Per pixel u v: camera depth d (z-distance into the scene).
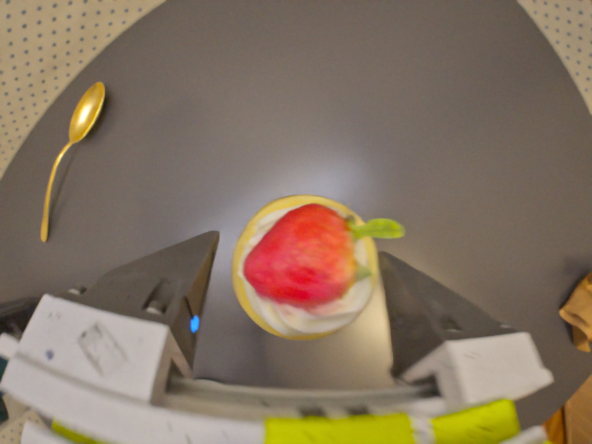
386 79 0.247
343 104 0.251
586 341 0.196
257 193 0.259
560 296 0.243
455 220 0.249
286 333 0.114
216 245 0.115
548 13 0.194
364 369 0.260
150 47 0.259
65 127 0.269
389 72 0.247
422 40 0.243
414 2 0.240
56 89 0.257
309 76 0.251
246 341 0.265
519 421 0.251
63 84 0.260
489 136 0.243
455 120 0.245
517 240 0.245
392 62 0.246
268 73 0.253
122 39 0.261
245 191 0.259
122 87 0.263
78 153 0.269
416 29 0.242
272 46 0.252
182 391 0.059
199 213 0.262
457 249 0.250
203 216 0.262
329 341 0.260
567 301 0.235
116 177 0.266
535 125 0.238
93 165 0.268
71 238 0.273
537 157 0.240
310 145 0.254
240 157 0.258
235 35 0.253
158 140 0.262
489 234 0.247
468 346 0.067
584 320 0.206
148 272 0.078
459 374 0.060
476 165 0.246
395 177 0.251
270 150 0.256
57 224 0.274
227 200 0.260
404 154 0.250
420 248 0.252
